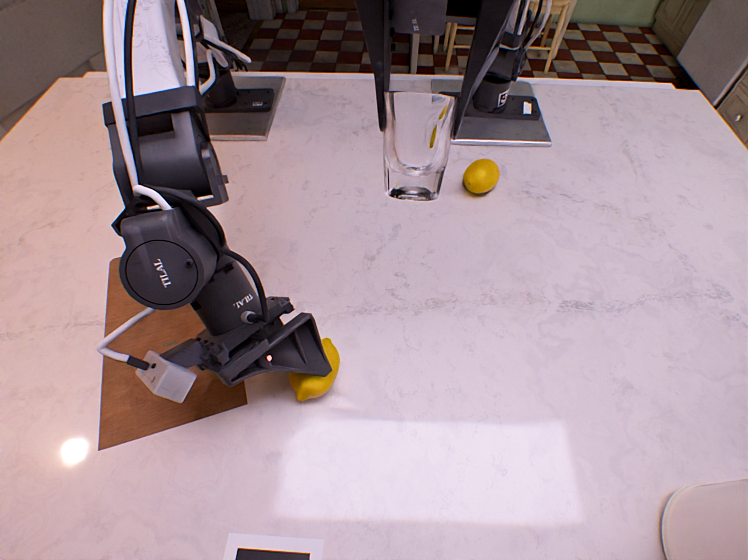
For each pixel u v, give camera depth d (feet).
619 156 2.316
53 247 1.887
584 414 1.450
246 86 2.652
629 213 2.046
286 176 2.187
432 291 1.758
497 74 2.209
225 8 10.207
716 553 0.997
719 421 1.434
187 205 0.963
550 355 1.586
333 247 1.898
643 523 1.248
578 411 1.457
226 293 1.157
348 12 10.291
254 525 1.242
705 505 1.094
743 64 6.523
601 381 1.524
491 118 2.457
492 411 1.456
